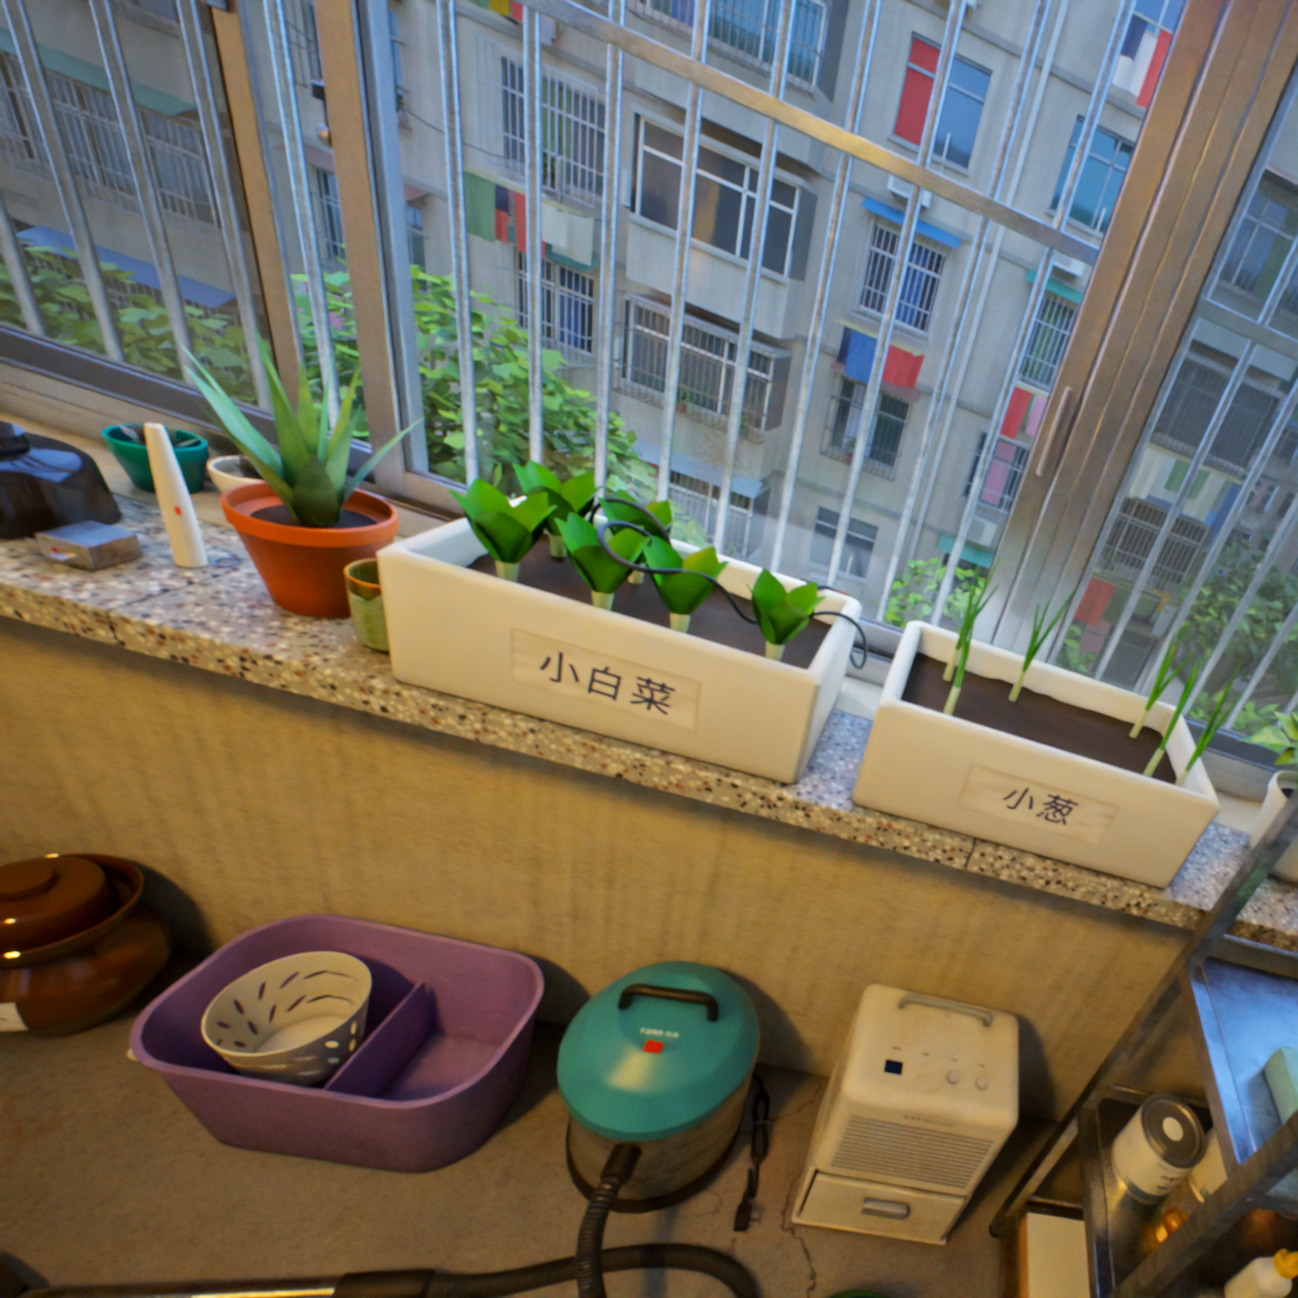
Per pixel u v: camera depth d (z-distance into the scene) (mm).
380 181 802
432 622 706
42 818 1095
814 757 894
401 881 1175
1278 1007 916
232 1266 968
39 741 1019
